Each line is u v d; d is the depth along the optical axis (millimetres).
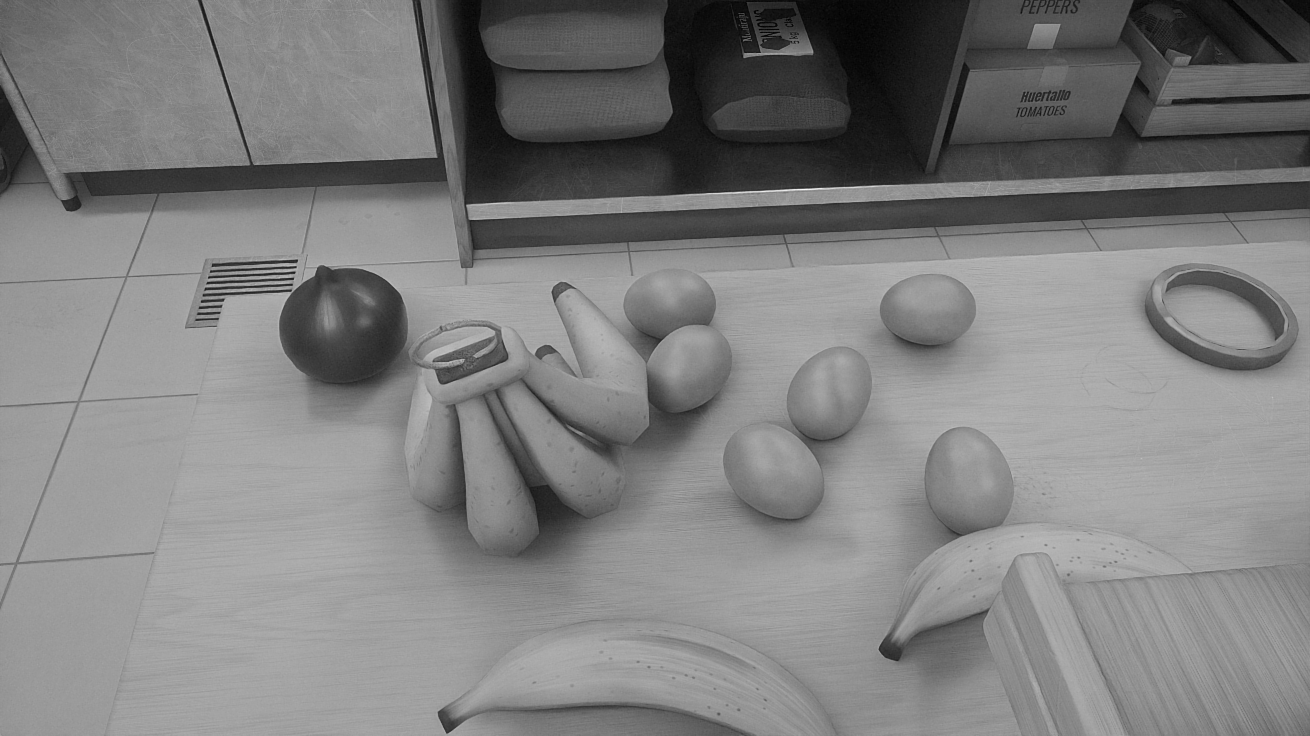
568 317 547
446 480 464
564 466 449
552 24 1698
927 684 464
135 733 438
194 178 1944
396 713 447
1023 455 560
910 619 453
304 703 449
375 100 1787
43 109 1730
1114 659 310
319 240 1876
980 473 495
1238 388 600
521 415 432
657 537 516
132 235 1871
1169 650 313
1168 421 581
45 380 1615
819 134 1874
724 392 587
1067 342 624
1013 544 473
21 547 1399
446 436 438
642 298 591
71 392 1599
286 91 1756
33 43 1645
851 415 540
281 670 460
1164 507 538
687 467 548
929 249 1908
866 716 452
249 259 1827
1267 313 644
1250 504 541
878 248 1905
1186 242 1944
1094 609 322
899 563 509
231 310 623
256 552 503
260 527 513
